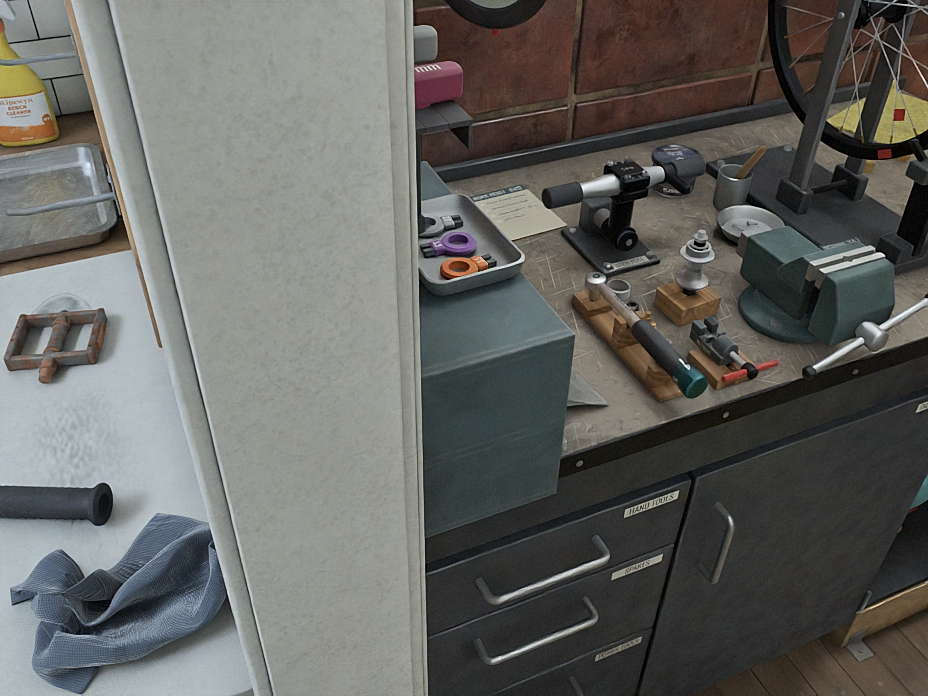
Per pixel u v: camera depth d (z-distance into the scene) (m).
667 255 1.351
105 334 1.086
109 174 0.630
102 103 0.341
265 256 0.400
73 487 0.894
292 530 0.519
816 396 1.186
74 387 1.011
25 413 0.976
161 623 0.753
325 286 0.424
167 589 0.790
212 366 0.425
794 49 1.687
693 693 1.646
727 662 1.624
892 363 1.202
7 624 0.771
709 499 1.234
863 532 1.526
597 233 1.378
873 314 1.107
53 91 1.707
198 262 0.388
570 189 1.226
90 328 1.095
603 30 1.488
